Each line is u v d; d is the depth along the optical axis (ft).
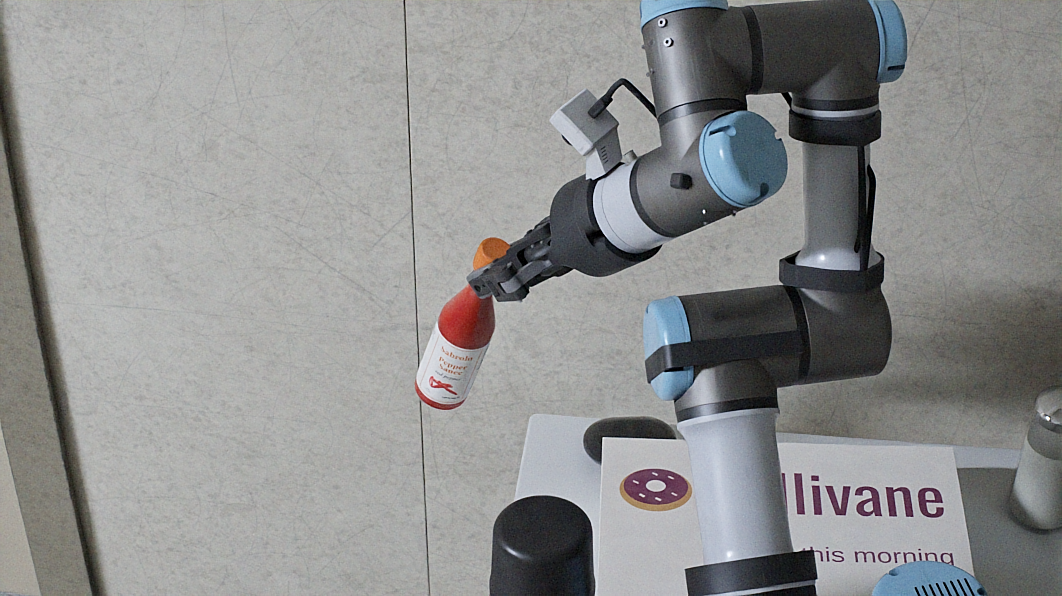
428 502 6.392
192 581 6.782
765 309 4.441
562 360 5.956
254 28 5.370
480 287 4.804
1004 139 5.286
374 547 6.557
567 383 6.009
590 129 4.362
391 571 6.618
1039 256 5.507
